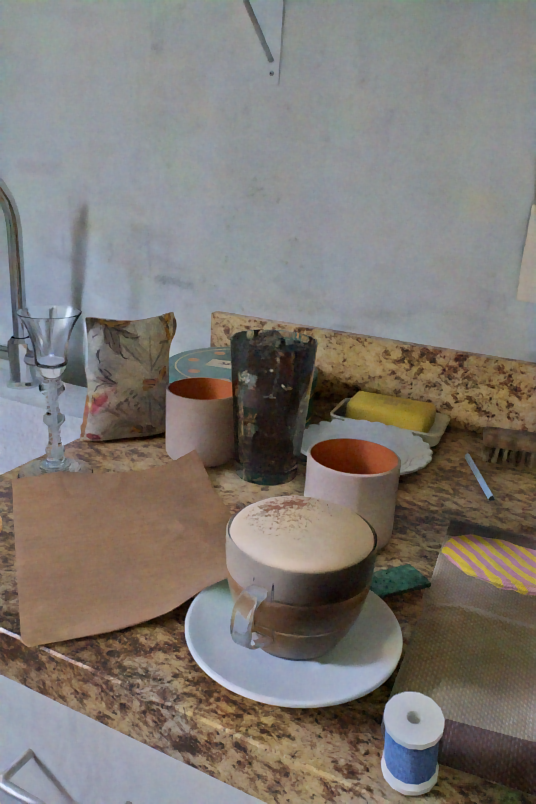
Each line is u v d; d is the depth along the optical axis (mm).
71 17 1015
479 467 783
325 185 910
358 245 911
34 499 651
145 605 505
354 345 929
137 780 493
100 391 767
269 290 987
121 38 988
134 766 491
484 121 805
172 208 1024
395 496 588
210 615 480
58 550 573
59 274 1154
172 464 727
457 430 890
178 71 962
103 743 500
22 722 539
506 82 784
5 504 643
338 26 850
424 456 749
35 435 1071
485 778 379
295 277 964
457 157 828
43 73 1063
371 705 429
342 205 907
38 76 1069
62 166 1093
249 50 908
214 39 926
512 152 800
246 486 705
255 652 453
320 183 912
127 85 1003
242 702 425
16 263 1075
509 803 368
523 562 577
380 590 528
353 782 375
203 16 924
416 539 623
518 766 384
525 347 850
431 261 874
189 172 995
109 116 1031
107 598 515
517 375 844
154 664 453
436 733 352
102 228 1090
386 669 432
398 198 872
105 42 1001
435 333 896
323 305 956
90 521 619
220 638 460
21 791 507
